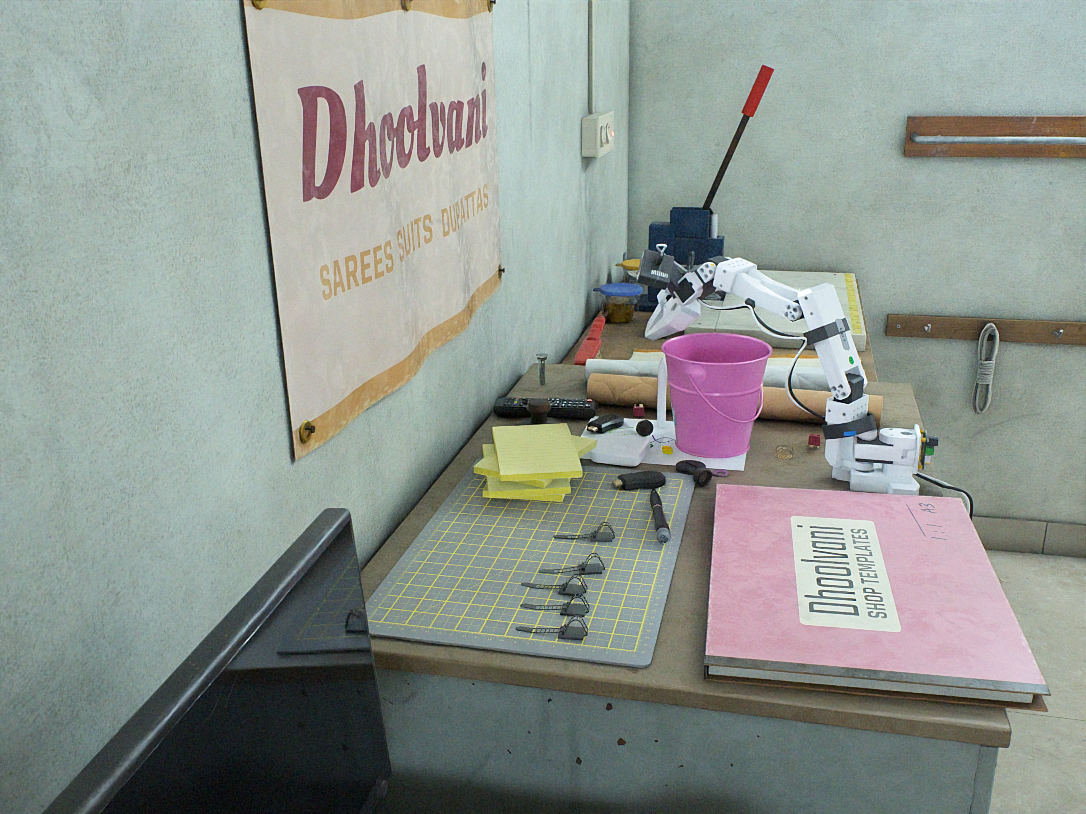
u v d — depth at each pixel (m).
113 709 0.756
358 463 1.164
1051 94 2.572
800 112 2.717
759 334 2.197
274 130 0.918
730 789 0.954
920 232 2.749
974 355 2.824
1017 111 2.602
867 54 2.635
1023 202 2.669
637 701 0.945
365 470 1.185
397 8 1.173
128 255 0.738
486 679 0.970
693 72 2.744
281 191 0.937
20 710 0.662
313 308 1.008
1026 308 2.753
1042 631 2.580
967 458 2.923
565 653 0.975
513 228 1.741
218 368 0.864
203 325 0.838
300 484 1.026
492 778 1.013
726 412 1.390
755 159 2.782
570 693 0.959
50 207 0.658
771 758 0.933
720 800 0.961
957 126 2.628
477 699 0.985
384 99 1.145
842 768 0.920
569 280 2.207
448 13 1.323
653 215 2.894
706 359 1.496
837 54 2.651
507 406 1.581
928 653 0.941
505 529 1.221
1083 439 2.833
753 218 2.835
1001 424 2.870
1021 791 2.042
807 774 0.930
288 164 0.945
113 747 0.506
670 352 1.462
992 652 0.941
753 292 1.343
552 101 1.954
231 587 0.908
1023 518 2.944
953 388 2.866
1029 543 2.954
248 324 0.908
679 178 2.844
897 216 2.749
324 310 1.033
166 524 0.805
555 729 0.976
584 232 2.331
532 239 1.872
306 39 0.960
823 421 1.530
